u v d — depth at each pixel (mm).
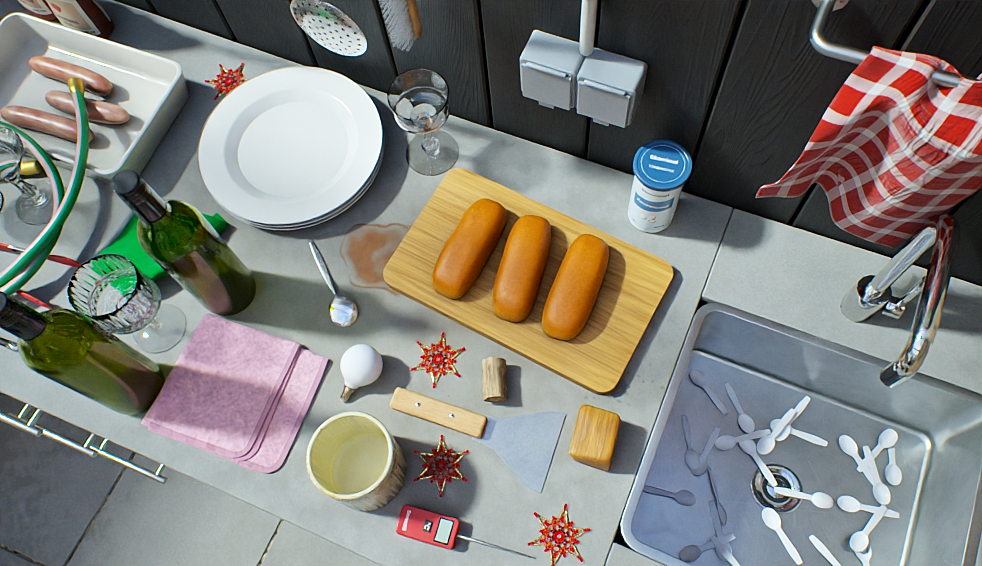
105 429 1038
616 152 1113
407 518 951
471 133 1182
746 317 1040
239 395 1035
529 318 1043
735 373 1174
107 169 1131
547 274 1066
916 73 690
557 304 1008
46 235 1093
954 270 1040
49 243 1107
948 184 759
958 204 945
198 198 1167
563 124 1105
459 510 968
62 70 1230
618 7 869
